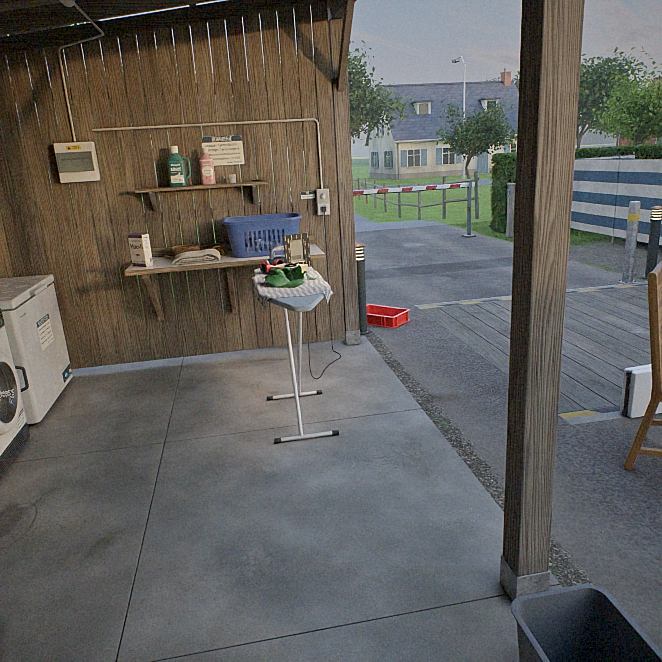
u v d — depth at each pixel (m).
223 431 3.484
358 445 3.222
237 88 4.206
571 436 3.193
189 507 2.734
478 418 3.469
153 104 4.136
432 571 2.227
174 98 4.149
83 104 4.055
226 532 2.534
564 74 1.538
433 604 2.066
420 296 6.435
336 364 4.486
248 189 4.420
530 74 1.573
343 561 2.311
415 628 1.967
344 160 4.488
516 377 1.848
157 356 4.657
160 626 2.039
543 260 1.680
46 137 4.071
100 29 3.787
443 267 7.930
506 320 5.372
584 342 4.665
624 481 2.746
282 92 4.270
